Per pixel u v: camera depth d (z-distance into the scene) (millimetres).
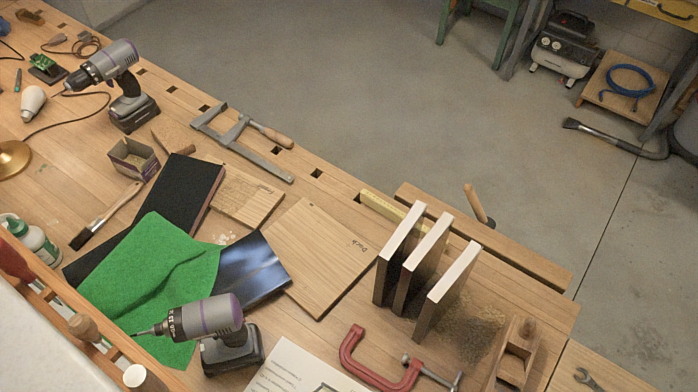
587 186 2303
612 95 2523
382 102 2607
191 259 1042
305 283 1018
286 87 2663
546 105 2616
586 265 2058
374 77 2721
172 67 2746
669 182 2325
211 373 901
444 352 956
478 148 2429
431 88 2677
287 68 2754
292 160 1232
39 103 1301
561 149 2435
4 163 1185
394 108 2582
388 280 938
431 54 2846
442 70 2765
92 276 1003
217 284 998
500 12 3046
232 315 764
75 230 1103
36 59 1379
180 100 1350
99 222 1100
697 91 2233
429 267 956
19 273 648
